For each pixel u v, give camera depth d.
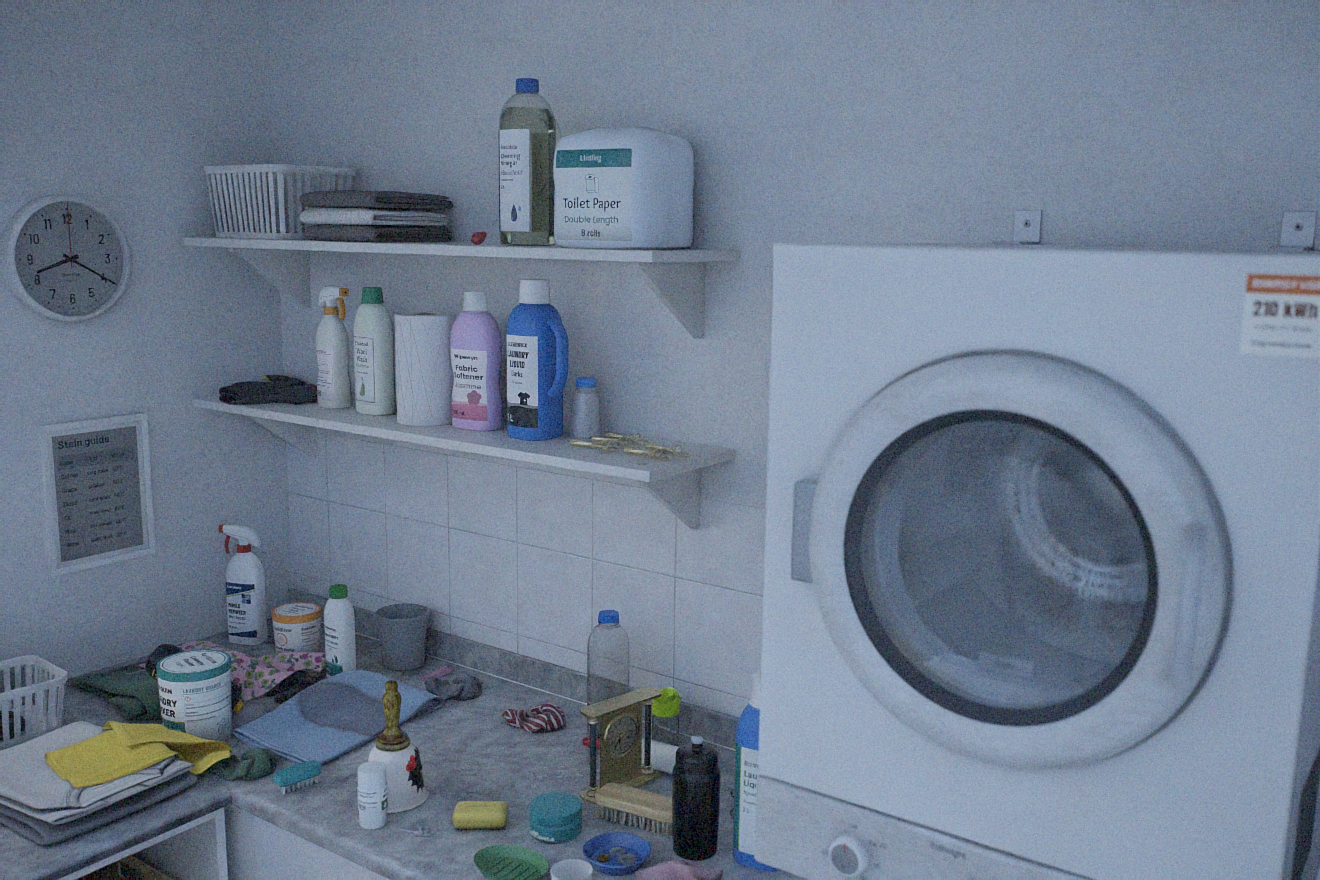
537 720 2.260
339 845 1.857
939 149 1.827
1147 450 1.146
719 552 2.165
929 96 1.825
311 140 2.664
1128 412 1.163
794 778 1.488
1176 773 1.214
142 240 2.508
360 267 2.627
